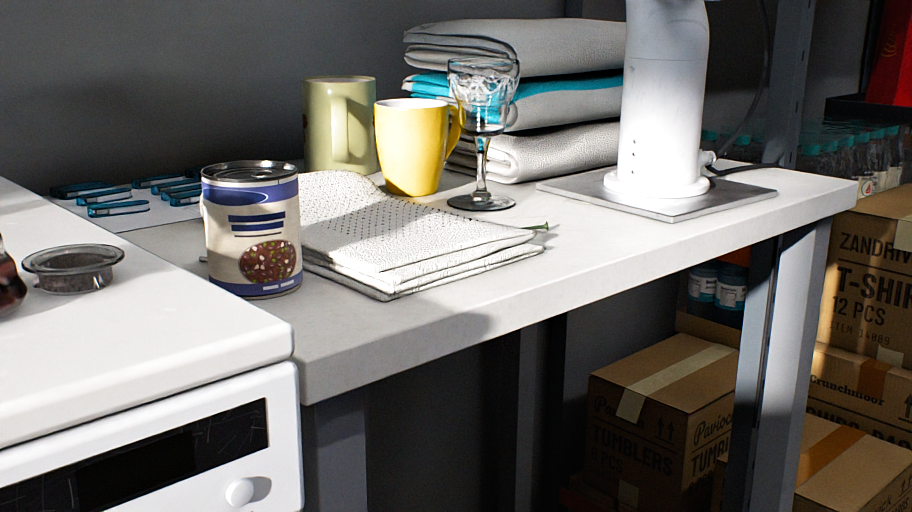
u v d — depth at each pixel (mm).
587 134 1169
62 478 420
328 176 972
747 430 1473
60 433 422
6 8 971
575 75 1205
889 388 1676
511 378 1633
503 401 1662
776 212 1013
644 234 899
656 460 1689
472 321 698
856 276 1725
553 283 758
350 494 677
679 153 1017
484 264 772
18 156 1013
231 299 532
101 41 1048
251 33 1179
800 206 1052
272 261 698
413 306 694
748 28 2033
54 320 497
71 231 671
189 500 473
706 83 1963
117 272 579
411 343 657
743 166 1206
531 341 1618
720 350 1887
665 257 872
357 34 1296
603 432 1776
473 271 765
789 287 1187
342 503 673
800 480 1534
